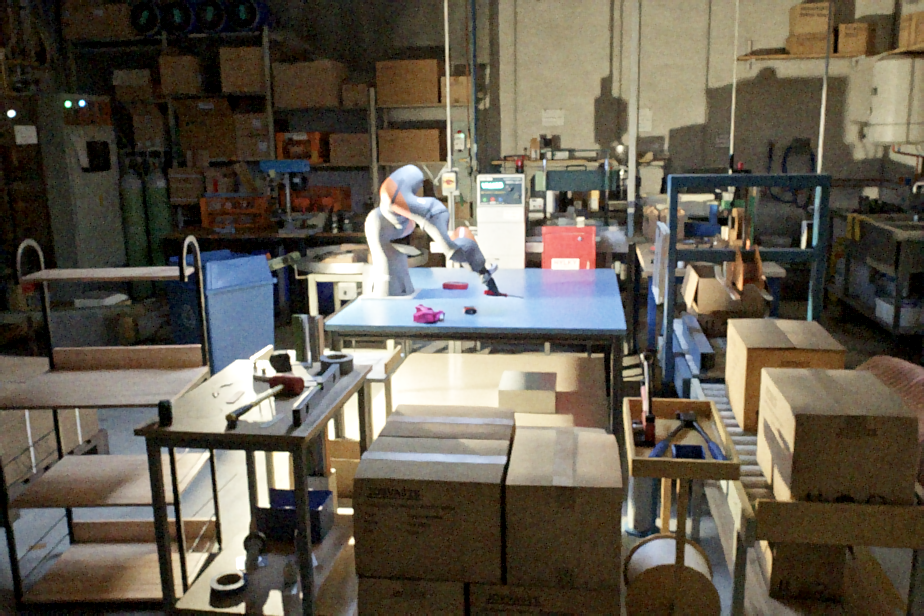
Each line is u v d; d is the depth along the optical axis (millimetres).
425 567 2171
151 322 7239
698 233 5555
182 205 8432
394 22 8071
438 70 7645
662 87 7810
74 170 7377
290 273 7290
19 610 2827
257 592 2480
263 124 7918
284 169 6795
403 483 2131
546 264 5098
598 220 6079
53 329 5980
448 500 2122
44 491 2850
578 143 8038
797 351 2585
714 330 3864
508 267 5343
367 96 7691
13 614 2811
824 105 3379
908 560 3043
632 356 5854
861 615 2262
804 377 2288
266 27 7732
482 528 2125
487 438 2399
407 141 7757
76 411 3945
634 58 5486
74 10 7862
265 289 5172
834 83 7568
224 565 2640
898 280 5480
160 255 8103
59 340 5991
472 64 7368
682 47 7708
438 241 3718
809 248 3559
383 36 8115
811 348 2576
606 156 5846
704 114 7801
